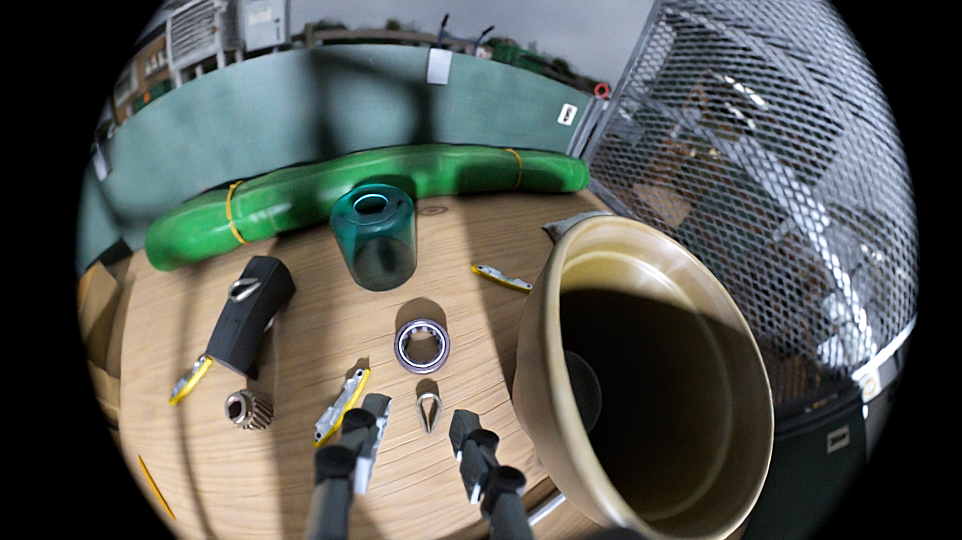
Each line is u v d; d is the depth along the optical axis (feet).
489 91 1.397
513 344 0.959
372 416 0.210
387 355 0.778
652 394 0.633
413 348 0.830
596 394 0.842
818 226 0.560
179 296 0.456
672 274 0.631
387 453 0.541
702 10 0.634
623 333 0.804
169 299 0.404
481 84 1.324
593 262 0.638
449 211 1.466
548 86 1.546
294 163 1.049
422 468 0.540
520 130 1.827
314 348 0.686
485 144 1.790
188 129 0.376
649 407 0.607
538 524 0.461
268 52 9.265
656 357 0.685
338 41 13.246
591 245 0.583
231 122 0.585
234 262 0.738
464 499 0.496
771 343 4.228
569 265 0.564
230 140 0.645
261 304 0.557
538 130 1.912
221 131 0.566
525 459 0.636
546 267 0.360
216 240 0.588
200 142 0.489
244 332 0.460
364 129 1.185
